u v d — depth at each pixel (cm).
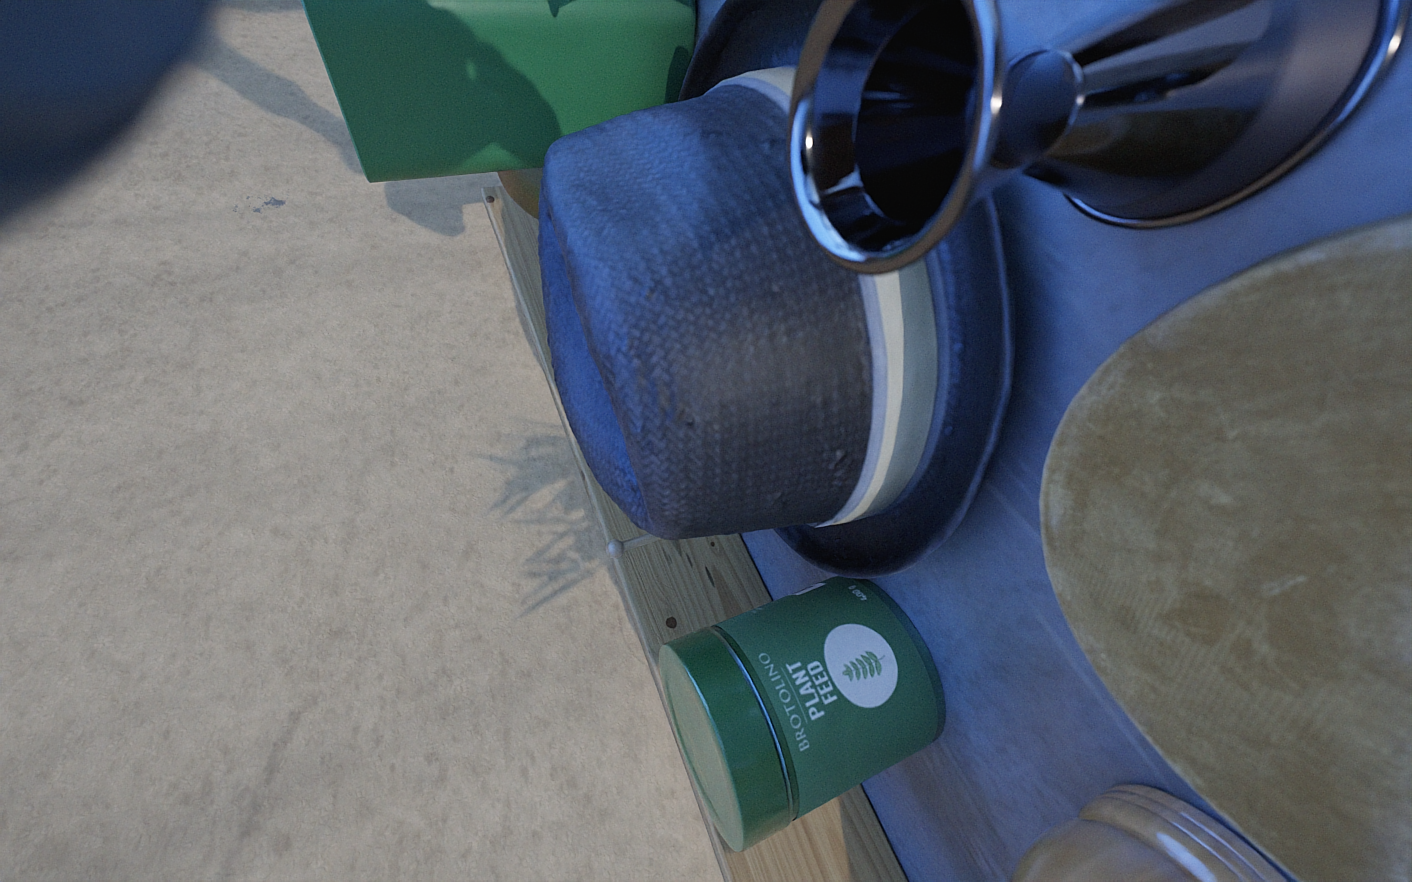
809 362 19.4
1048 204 16.2
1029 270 17.1
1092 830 16.8
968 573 22.4
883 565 24.2
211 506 40.9
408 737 34.9
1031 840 23.1
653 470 20.3
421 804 33.2
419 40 26.6
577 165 22.7
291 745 33.9
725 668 24.5
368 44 26.0
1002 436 19.4
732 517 22.3
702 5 30.2
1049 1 15.1
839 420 20.4
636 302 18.9
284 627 37.3
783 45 24.7
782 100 21.0
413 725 35.3
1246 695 12.3
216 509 40.8
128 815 31.6
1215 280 13.3
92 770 32.4
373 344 50.7
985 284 18.2
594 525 44.3
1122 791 18.0
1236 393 11.2
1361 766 11.0
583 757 35.6
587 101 31.6
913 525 24.2
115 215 54.4
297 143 64.2
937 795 28.2
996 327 17.8
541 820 33.6
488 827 33.1
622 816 34.2
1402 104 10.7
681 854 33.6
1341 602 10.6
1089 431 14.0
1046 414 17.7
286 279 53.3
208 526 40.1
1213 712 12.9
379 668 36.7
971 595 22.6
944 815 28.1
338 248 56.5
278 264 54.2
